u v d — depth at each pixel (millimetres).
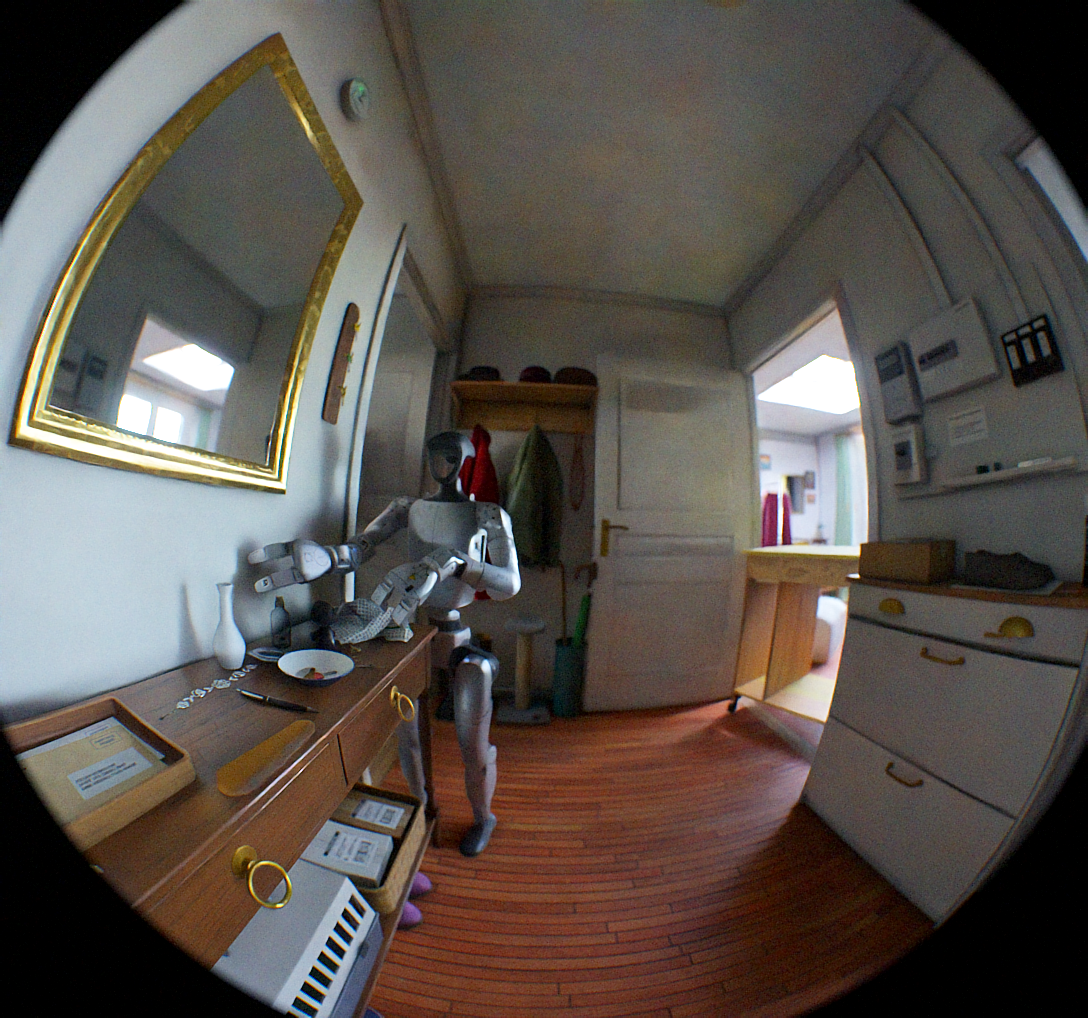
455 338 1996
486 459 1931
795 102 630
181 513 383
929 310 672
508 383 1858
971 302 461
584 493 2065
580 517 2048
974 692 329
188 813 107
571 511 2051
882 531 955
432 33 527
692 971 222
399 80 671
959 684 382
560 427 2092
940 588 523
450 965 268
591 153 1120
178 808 105
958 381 569
